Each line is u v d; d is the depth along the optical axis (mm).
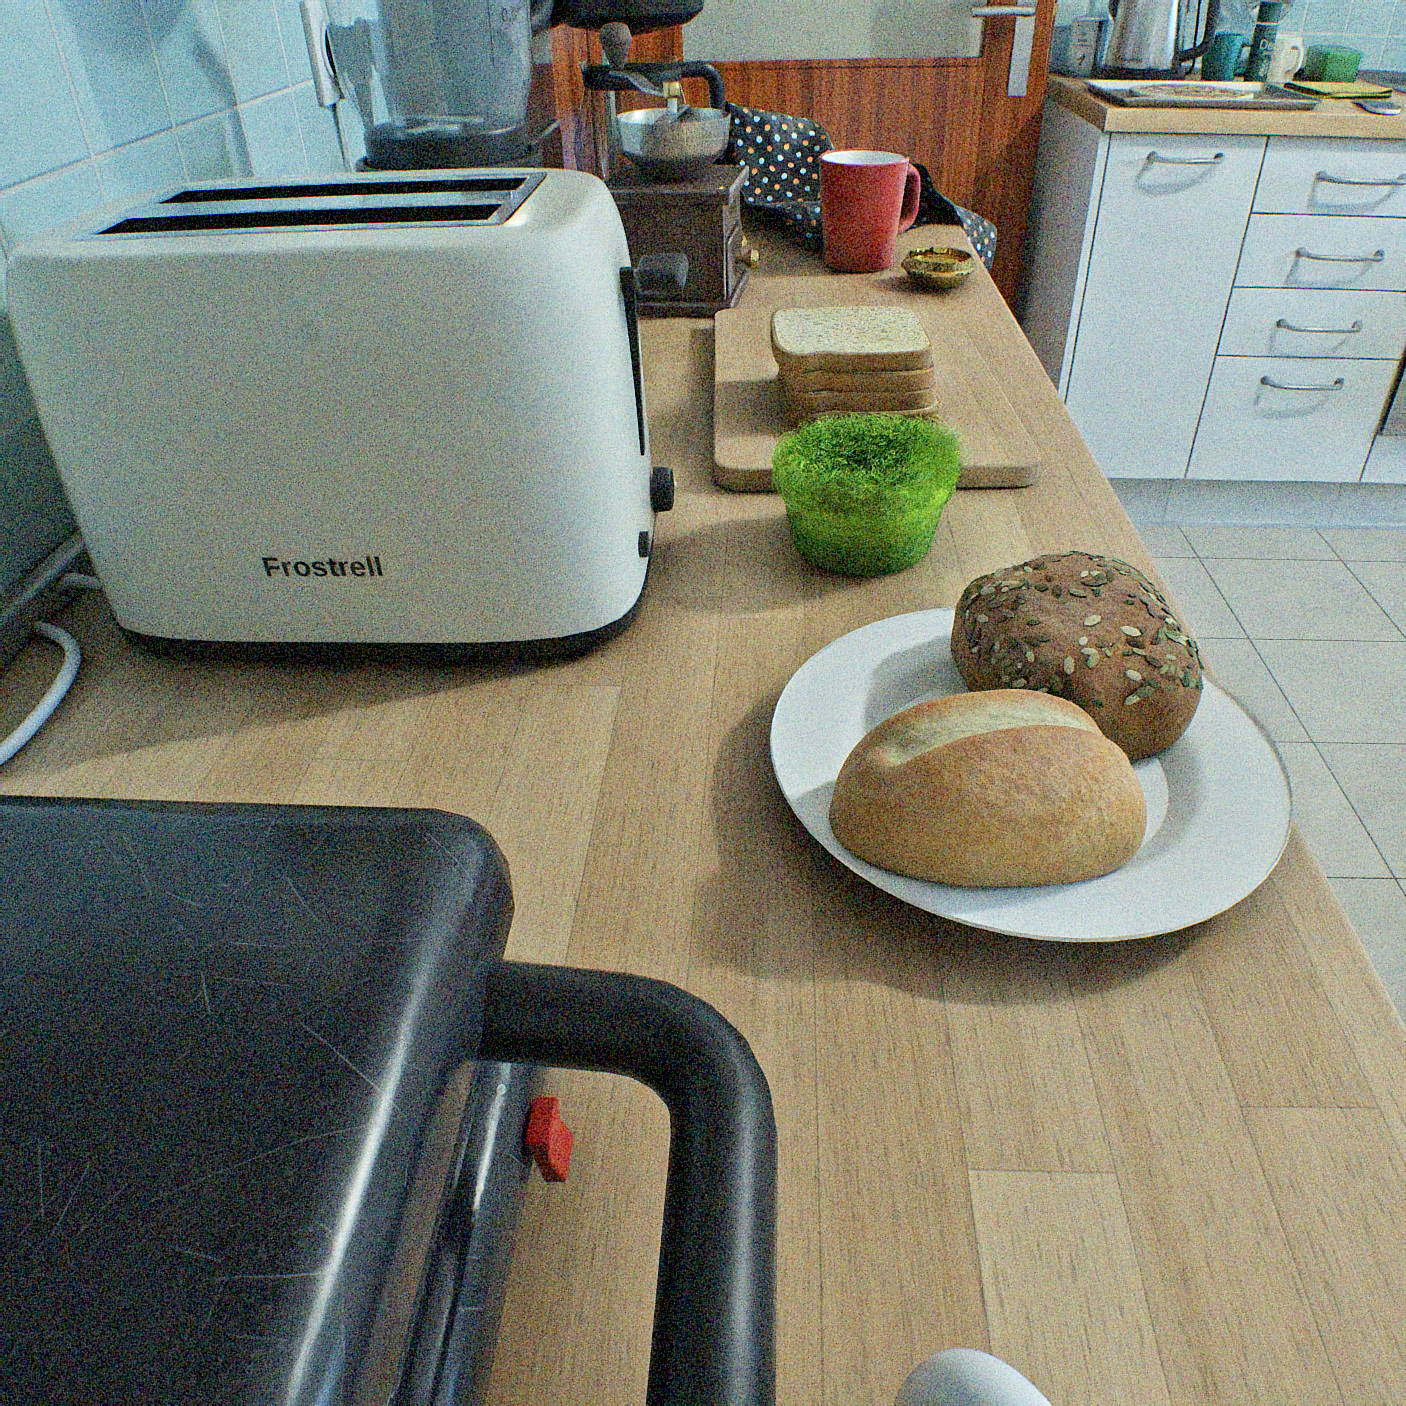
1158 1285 265
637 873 387
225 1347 149
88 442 435
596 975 230
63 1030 194
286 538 453
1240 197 1985
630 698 473
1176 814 392
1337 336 2131
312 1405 148
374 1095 186
